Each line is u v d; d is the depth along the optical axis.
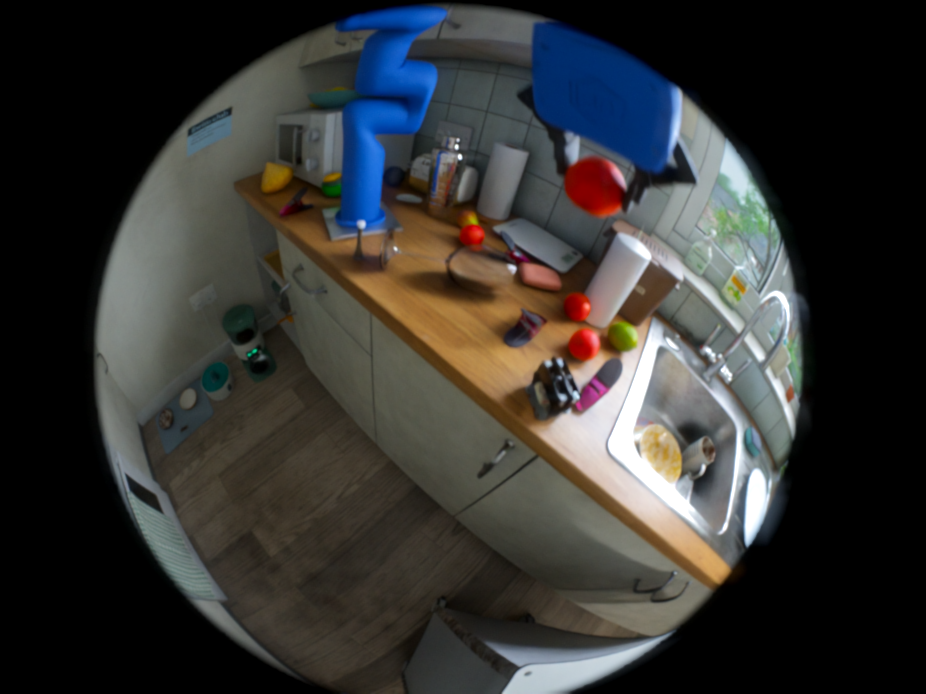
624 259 0.443
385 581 0.890
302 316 0.922
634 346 0.501
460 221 0.690
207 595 0.414
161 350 0.918
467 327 0.493
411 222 0.690
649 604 0.445
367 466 1.183
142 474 0.580
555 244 0.731
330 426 1.258
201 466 0.952
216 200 0.796
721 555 0.253
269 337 1.479
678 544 0.292
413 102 0.420
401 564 0.949
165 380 1.008
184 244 0.781
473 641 0.379
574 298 0.529
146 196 0.433
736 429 0.478
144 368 0.842
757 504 0.319
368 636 0.708
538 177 0.719
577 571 0.595
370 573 0.899
